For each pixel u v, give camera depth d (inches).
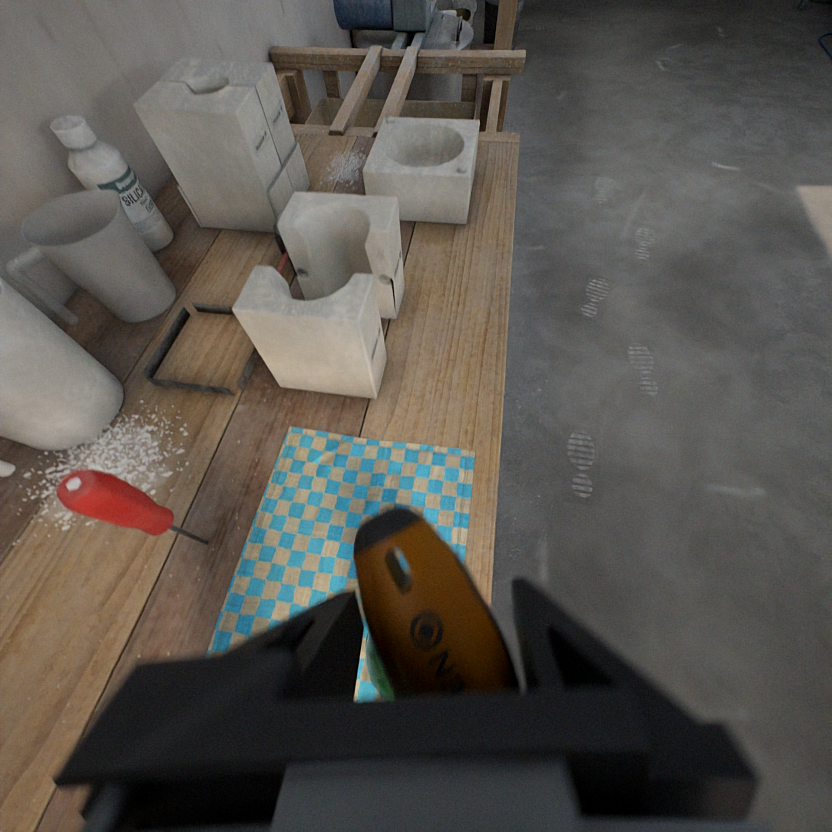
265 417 19.76
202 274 25.38
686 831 2.03
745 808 2.81
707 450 52.68
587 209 79.61
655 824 2.06
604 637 42.55
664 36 116.73
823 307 63.94
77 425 18.53
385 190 25.48
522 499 50.48
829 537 46.78
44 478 18.63
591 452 53.27
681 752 2.82
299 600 15.42
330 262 21.28
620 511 49.15
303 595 15.50
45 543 17.10
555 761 2.15
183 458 18.81
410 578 4.64
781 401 55.87
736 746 2.82
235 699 2.57
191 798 2.48
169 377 21.30
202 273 25.43
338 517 16.98
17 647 15.20
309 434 19.12
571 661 3.74
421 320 22.53
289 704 2.49
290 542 16.55
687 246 72.72
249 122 22.07
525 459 53.20
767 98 96.44
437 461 18.10
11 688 14.57
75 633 15.31
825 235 72.12
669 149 88.62
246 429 19.46
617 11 127.61
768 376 58.01
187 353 22.10
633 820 2.08
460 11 90.03
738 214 76.38
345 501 17.34
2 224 21.32
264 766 2.29
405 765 2.21
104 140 26.12
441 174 24.05
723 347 60.98
